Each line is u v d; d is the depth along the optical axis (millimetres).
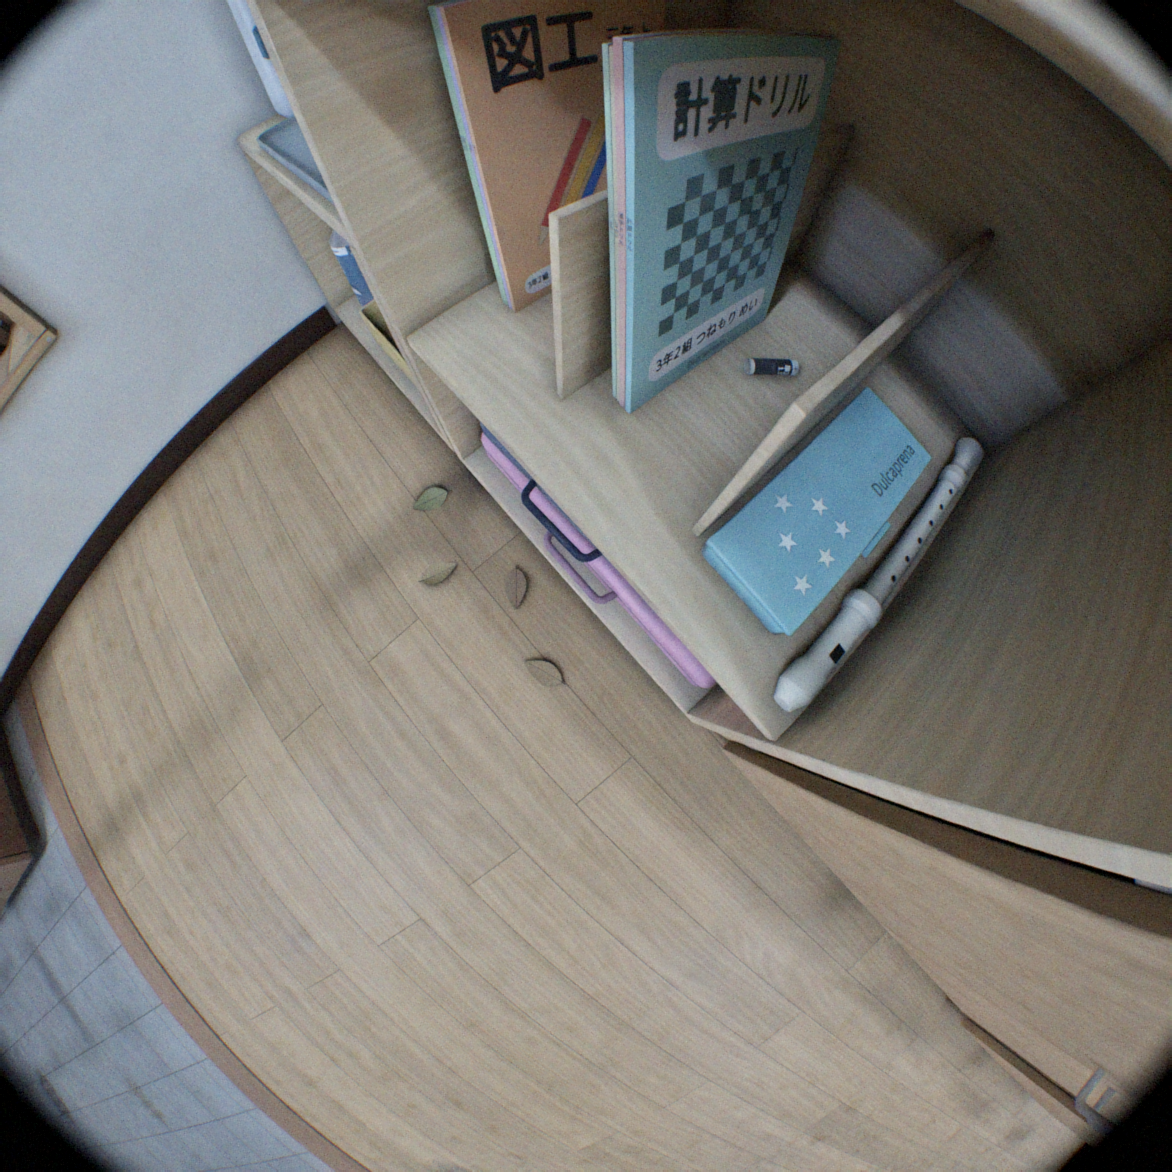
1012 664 155
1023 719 126
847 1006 508
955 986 336
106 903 488
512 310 392
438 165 250
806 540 315
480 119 211
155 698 607
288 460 711
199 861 544
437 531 687
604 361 359
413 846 580
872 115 226
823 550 313
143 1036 404
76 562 600
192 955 491
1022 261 219
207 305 529
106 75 147
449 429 569
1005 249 225
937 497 334
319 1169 356
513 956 542
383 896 558
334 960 522
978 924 167
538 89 211
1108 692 93
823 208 344
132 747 581
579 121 252
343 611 656
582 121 253
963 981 283
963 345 326
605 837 592
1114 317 175
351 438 721
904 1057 461
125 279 378
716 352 384
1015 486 268
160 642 631
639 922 560
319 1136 391
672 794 608
